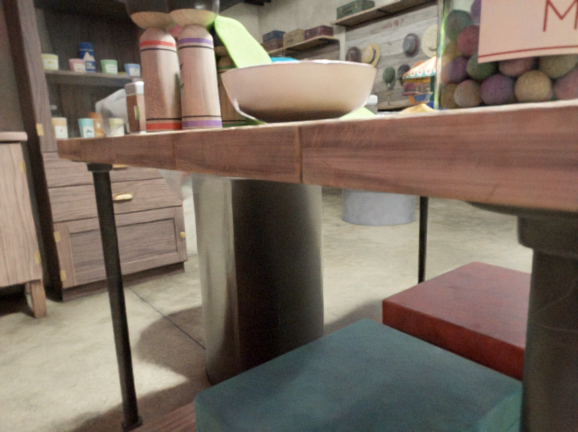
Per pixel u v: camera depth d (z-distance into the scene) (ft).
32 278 5.530
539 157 0.413
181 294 6.379
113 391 3.969
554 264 0.529
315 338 3.935
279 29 22.402
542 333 0.556
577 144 0.387
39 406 3.794
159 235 6.881
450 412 1.868
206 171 0.970
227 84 1.009
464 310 2.836
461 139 0.472
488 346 2.467
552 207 0.412
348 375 2.174
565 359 0.540
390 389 2.045
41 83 5.554
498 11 0.618
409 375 2.158
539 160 0.413
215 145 0.918
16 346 4.935
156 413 3.626
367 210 10.672
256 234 3.454
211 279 3.700
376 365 2.259
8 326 5.487
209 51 1.362
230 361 3.757
